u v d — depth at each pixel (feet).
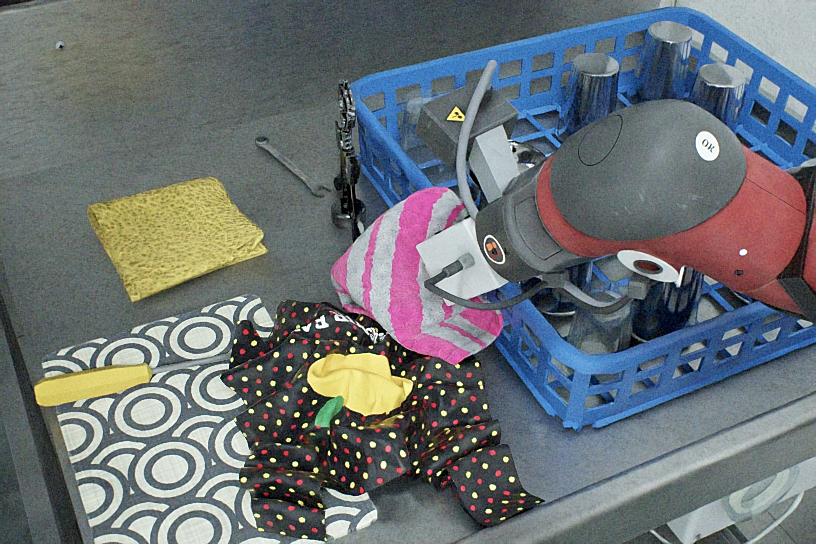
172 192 3.602
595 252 2.249
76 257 3.430
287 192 3.735
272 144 3.969
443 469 2.688
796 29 4.198
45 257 3.426
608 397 2.976
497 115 2.542
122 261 3.354
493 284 2.492
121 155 3.888
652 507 2.735
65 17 3.480
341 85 3.276
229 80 3.928
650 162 1.957
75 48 3.565
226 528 2.615
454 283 2.644
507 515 2.611
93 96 3.711
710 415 2.965
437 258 2.657
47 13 3.443
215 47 3.812
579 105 3.847
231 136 4.004
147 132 3.907
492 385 3.033
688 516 3.447
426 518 2.670
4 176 3.749
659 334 3.105
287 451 2.712
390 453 2.631
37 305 3.248
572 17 4.523
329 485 2.667
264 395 2.863
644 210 1.994
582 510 2.616
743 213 2.032
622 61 4.532
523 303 2.830
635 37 4.705
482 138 2.512
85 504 2.660
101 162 3.850
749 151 2.094
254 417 2.788
